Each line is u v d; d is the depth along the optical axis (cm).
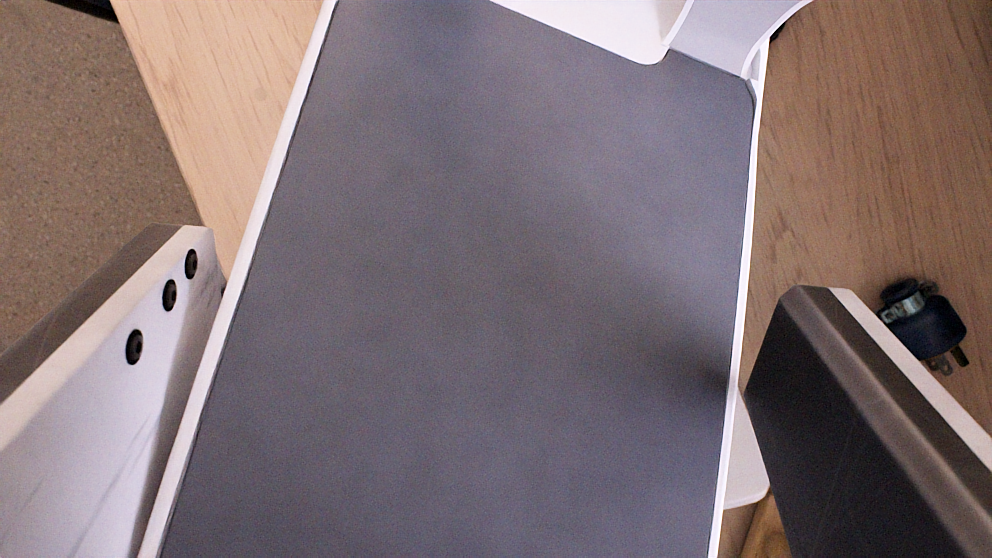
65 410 6.3
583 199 11.0
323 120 10.0
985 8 44.3
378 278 9.5
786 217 45.4
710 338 10.9
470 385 9.4
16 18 113.4
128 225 117.4
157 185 116.8
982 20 44.3
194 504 8.0
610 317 10.4
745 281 11.5
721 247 11.5
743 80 13.1
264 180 9.5
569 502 9.4
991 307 46.4
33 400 6.0
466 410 9.3
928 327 42.5
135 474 7.8
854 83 44.6
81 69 114.5
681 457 10.1
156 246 8.6
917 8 44.2
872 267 45.9
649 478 9.8
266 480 8.3
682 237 11.3
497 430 9.4
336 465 8.6
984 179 45.5
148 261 8.3
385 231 9.7
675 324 10.7
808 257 45.7
